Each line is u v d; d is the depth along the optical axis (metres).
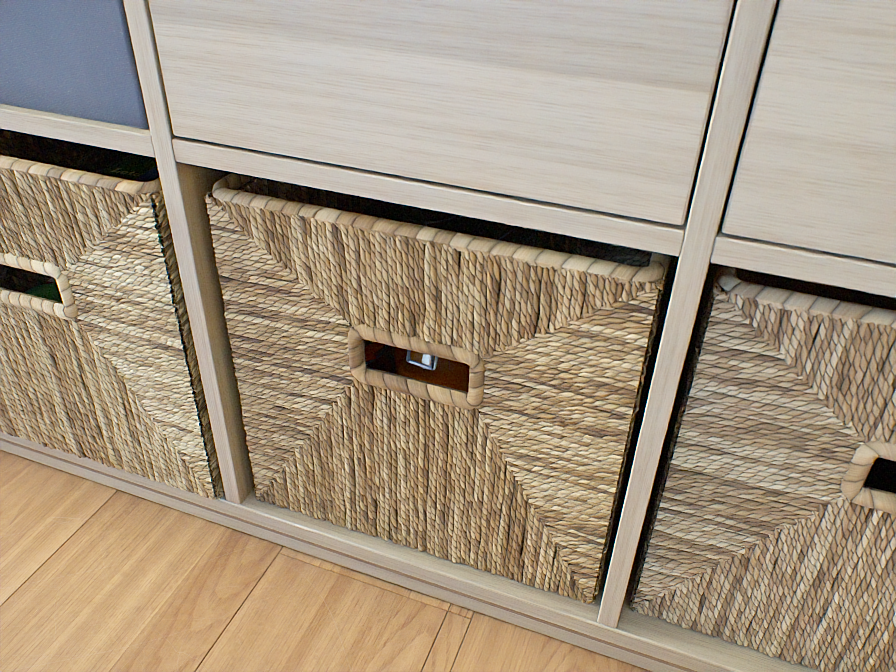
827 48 0.339
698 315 0.727
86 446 0.729
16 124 0.542
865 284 0.388
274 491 0.686
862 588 0.521
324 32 0.421
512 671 0.612
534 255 0.464
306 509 0.685
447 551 0.648
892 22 0.325
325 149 0.461
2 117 0.543
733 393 0.475
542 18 0.375
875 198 0.365
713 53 0.356
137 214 0.541
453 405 0.554
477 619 0.651
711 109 0.585
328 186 0.474
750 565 0.546
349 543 0.668
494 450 0.567
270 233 0.527
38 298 0.640
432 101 0.420
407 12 0.398
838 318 0.425
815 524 0.507
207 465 0.673
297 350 0.581
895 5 0.322
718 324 0.453
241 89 0.460
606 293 0.460
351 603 0.660
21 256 0.613
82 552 0.697
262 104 0.460
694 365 0.477
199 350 0.602
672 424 0.691
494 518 0.605
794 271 0.398
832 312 0.423
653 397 0.472
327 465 0.644
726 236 0.404
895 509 0.476
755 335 0.448
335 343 0.565
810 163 0.367
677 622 0.605
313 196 0.663
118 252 0.570
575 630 0.619
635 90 0.378
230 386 0.636
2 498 0.748
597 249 0.812
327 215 0.502
